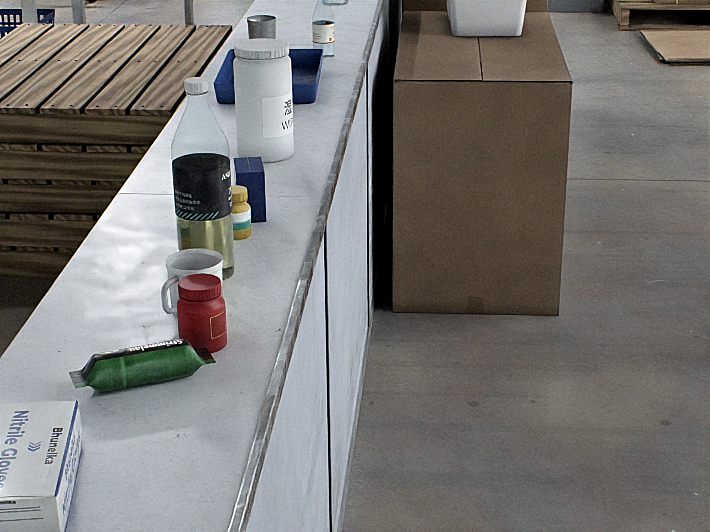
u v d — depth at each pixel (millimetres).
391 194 5032
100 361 1693
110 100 4146
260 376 1756
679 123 5865
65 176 4144
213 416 1657
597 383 3605
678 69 6746
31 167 4141
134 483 1514
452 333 3902
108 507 1469
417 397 3539
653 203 4916
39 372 1772
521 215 3884
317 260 2321
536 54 4008
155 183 2483
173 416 1658
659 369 3678
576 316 4005
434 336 3884
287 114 2569
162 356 1717
